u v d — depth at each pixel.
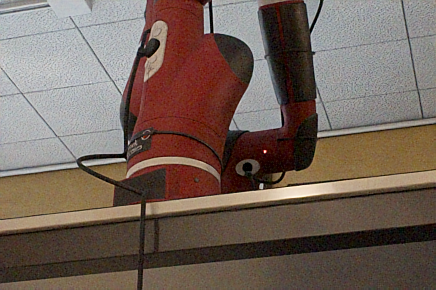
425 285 1.526
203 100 1.460
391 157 3.632
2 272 1.355
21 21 3.151
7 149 3.877
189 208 1.301
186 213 1.308
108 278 1.508
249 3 3.064
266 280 1.512
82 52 3.299
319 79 3.434
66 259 1.324
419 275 1.491
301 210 1.269
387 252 1.417
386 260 1.442
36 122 3.695
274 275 1.494
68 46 3.270
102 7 3.086
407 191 1.243
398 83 3.453
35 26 3.174
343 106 3.587
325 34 3.204
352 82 3.449
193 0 1.583
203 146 1.430
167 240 1.299
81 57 3.324
